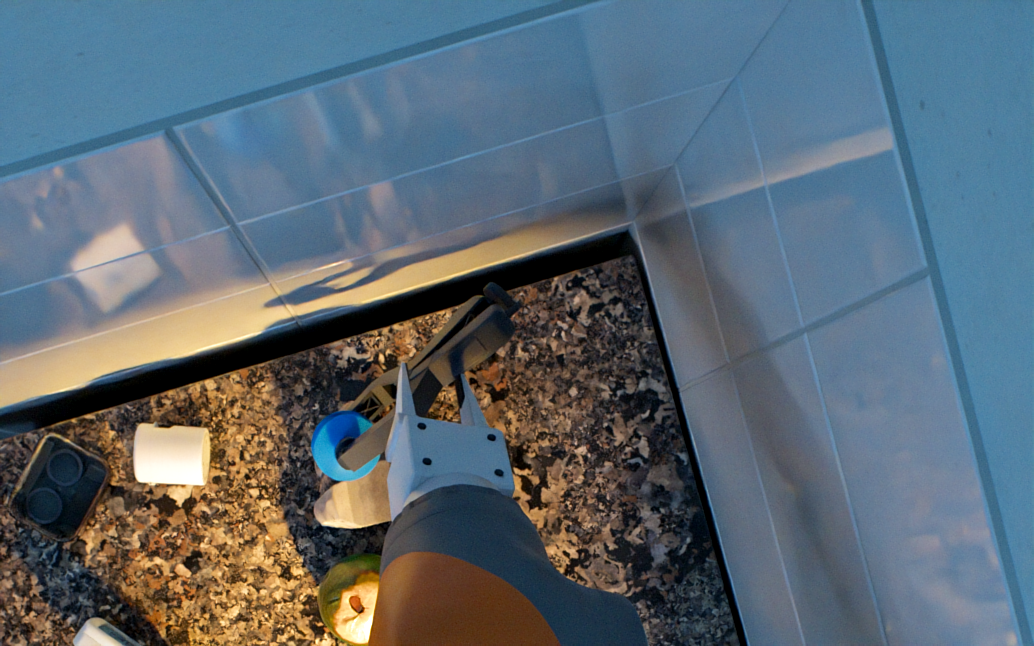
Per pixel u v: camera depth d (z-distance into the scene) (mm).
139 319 984
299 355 1196
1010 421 584
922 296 623
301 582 1214
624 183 1012
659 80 751
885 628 819
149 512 1205
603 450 1210
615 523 1216
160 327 1038
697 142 921
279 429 1201
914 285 629
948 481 656
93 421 1197
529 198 964
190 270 877
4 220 656
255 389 1198
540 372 1202
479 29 596
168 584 1211
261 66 569
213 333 1132
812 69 675
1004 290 555
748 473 1045
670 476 1213
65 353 1030
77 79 526
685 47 702
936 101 566
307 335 1299
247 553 1210
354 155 722
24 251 719
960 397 616
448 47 598
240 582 1213
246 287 982
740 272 907
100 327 972
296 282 1018
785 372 871
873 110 617
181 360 1220
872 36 600
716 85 802
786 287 818
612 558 1218
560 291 1196
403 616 758
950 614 704
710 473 1180
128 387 1285
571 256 1284
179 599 1213
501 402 1204
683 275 1068
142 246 780
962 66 535
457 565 779
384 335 1196
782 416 907
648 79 742
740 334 953
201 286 935
